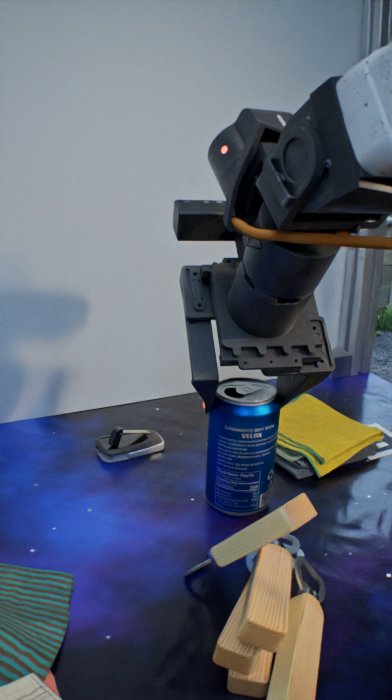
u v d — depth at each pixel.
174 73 0.633
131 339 0.715
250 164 0.352
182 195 0.686
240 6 0.640
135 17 0.593
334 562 0.444
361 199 0.273
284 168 0.297
